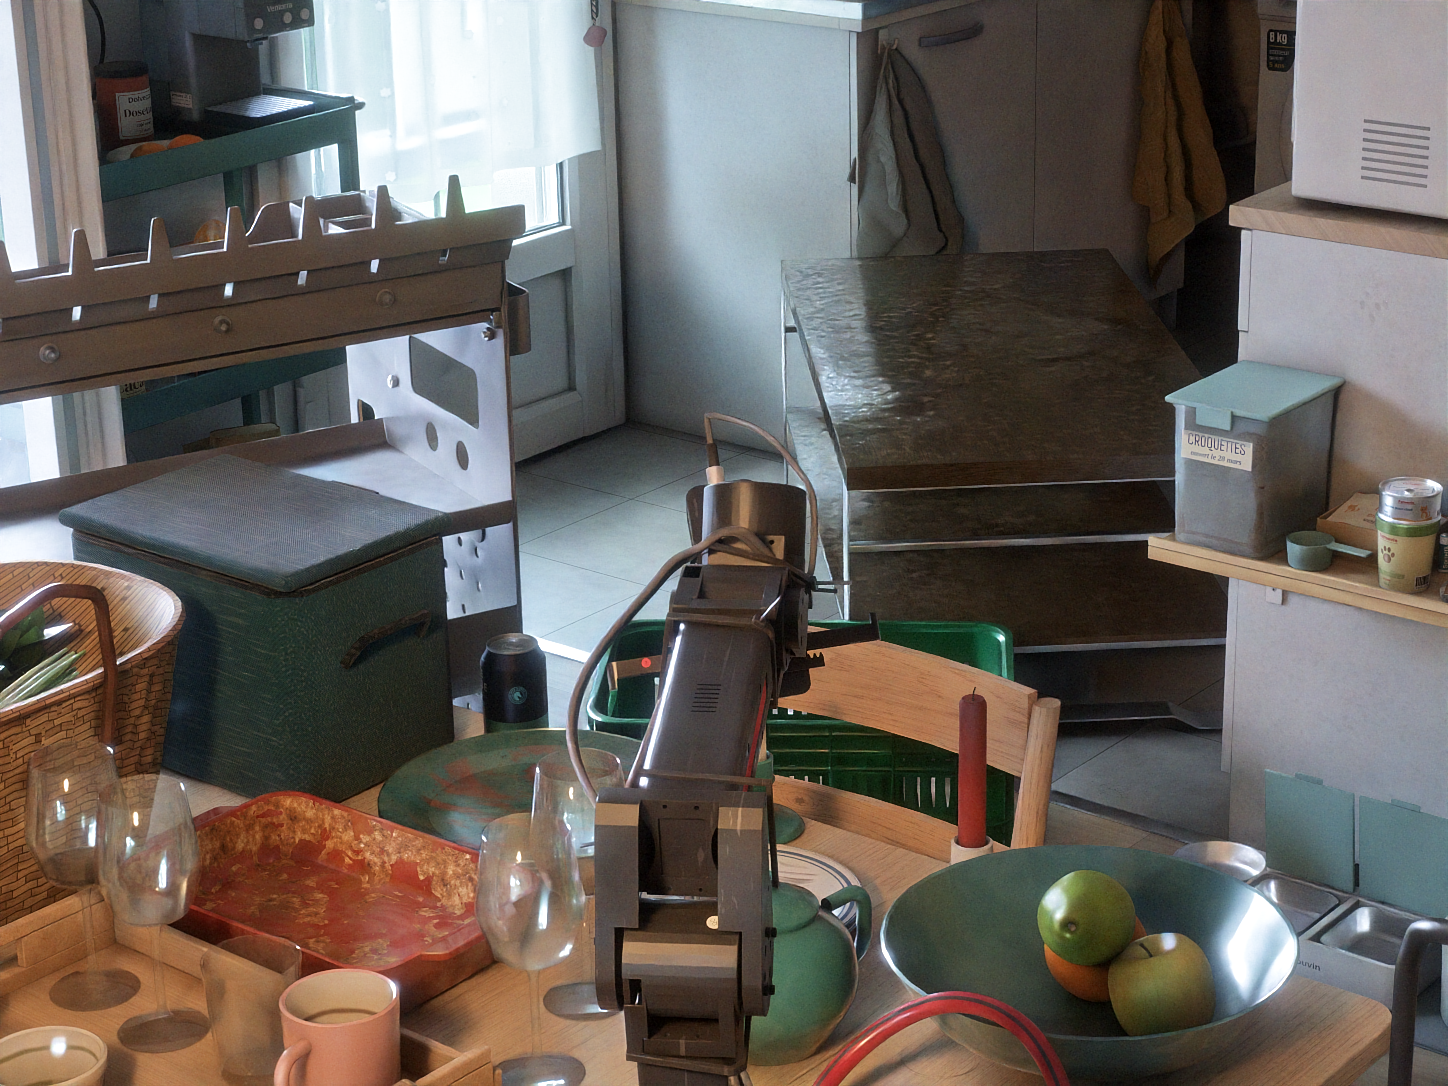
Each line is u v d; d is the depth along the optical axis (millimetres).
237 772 2588
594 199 5769
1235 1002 2160
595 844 1497
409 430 3527
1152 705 4525
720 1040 1516
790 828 2494
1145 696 4641
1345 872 3834
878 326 5019
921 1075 2127
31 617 2494
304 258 3015
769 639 1657
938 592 4624
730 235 5723
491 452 3330
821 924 2136
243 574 2507
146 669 2380
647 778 1526
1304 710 4012
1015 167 5897
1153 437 4421
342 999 2089
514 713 2629
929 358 4834
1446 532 3766
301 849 2473
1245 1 7074
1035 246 6012
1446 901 3750
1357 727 3966
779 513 1767
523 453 5756
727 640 1644
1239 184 7224
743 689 1598
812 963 2108
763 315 5727
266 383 4674
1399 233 3723
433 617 2624
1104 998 2187
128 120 4644
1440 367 3739
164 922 2319
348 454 3552
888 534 4878
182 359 3055
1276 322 3871
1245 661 4050
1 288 2866
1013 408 4571
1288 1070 2122
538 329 5763
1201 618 4496
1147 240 6347
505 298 3230
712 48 5621
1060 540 4381
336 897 2399
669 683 1608
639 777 1518
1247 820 4122
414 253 3075
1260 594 4004
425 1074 2123
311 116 4635
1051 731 2543
